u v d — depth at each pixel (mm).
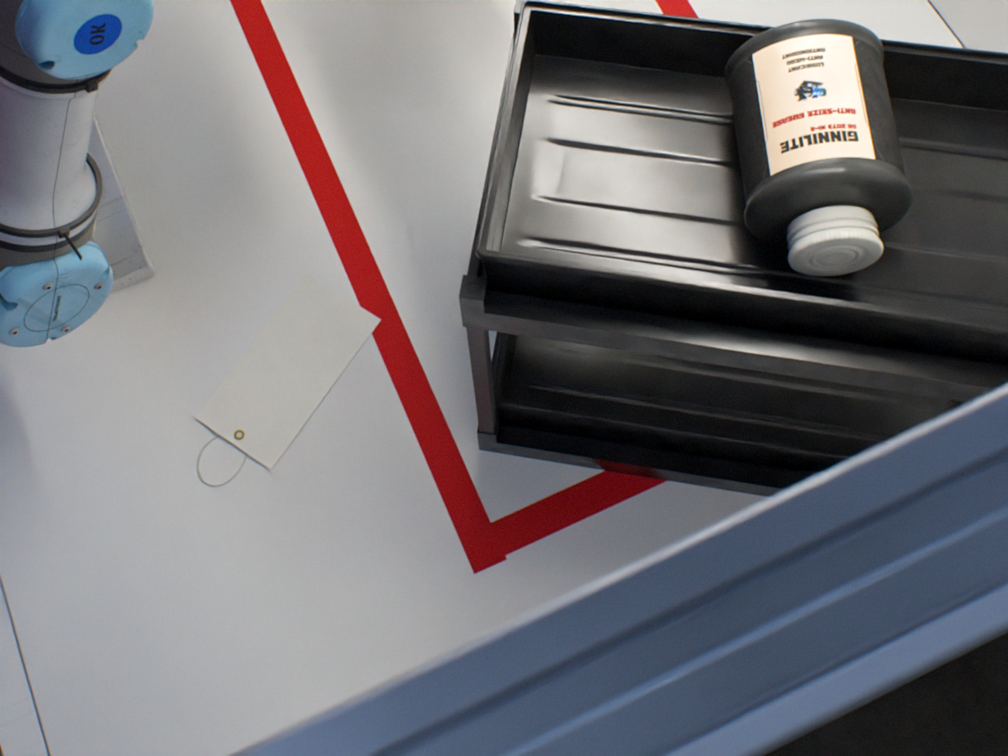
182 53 1173
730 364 744
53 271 851
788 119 707
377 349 1035
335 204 1095
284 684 928
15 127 776
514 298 746
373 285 1060
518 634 227
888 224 728
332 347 1037
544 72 826
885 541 237
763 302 709
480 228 723
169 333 1053
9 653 952
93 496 997
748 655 223
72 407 1030
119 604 960
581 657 226
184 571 968
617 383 994
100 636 951
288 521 979
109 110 1151
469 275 734
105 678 937
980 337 698
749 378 990
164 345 1049
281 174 1111
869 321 705
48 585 969
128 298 1069
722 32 774
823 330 728
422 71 1148
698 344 727
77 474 1006
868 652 224
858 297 745
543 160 798
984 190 770
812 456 924
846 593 227
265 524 979
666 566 231
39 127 774
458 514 973
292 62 1161
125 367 1042
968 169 777
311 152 1119
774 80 721
